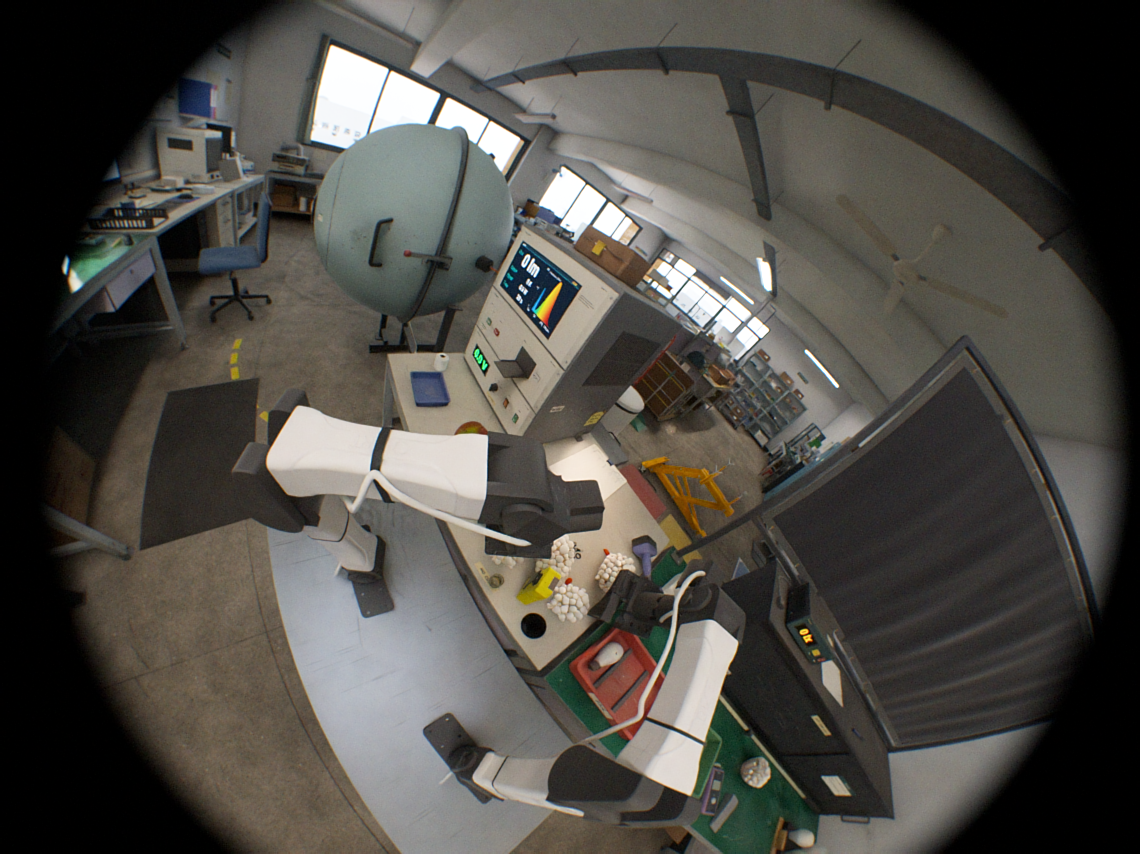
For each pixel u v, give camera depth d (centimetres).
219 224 66.7
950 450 33.6
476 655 43.0
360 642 31.9
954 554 32.3
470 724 32.1
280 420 13.8
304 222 204.4
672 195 376.6
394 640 36.0
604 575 67.6
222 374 76.5
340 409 124.2
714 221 366.8
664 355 340.1
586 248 67.7
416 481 17.6
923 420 38.8
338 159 43.6
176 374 53.7
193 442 54.0
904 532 43.5
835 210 124.3
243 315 98.9
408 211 60.0
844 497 57.0
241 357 89.1
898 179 55.6
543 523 22.8
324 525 20.4
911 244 82.9
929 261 78.1
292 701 38.4
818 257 177.2
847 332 298.8
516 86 190.3
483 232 84.5
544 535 24.0
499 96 229.6
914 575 40.9
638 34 63.8
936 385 34.7
